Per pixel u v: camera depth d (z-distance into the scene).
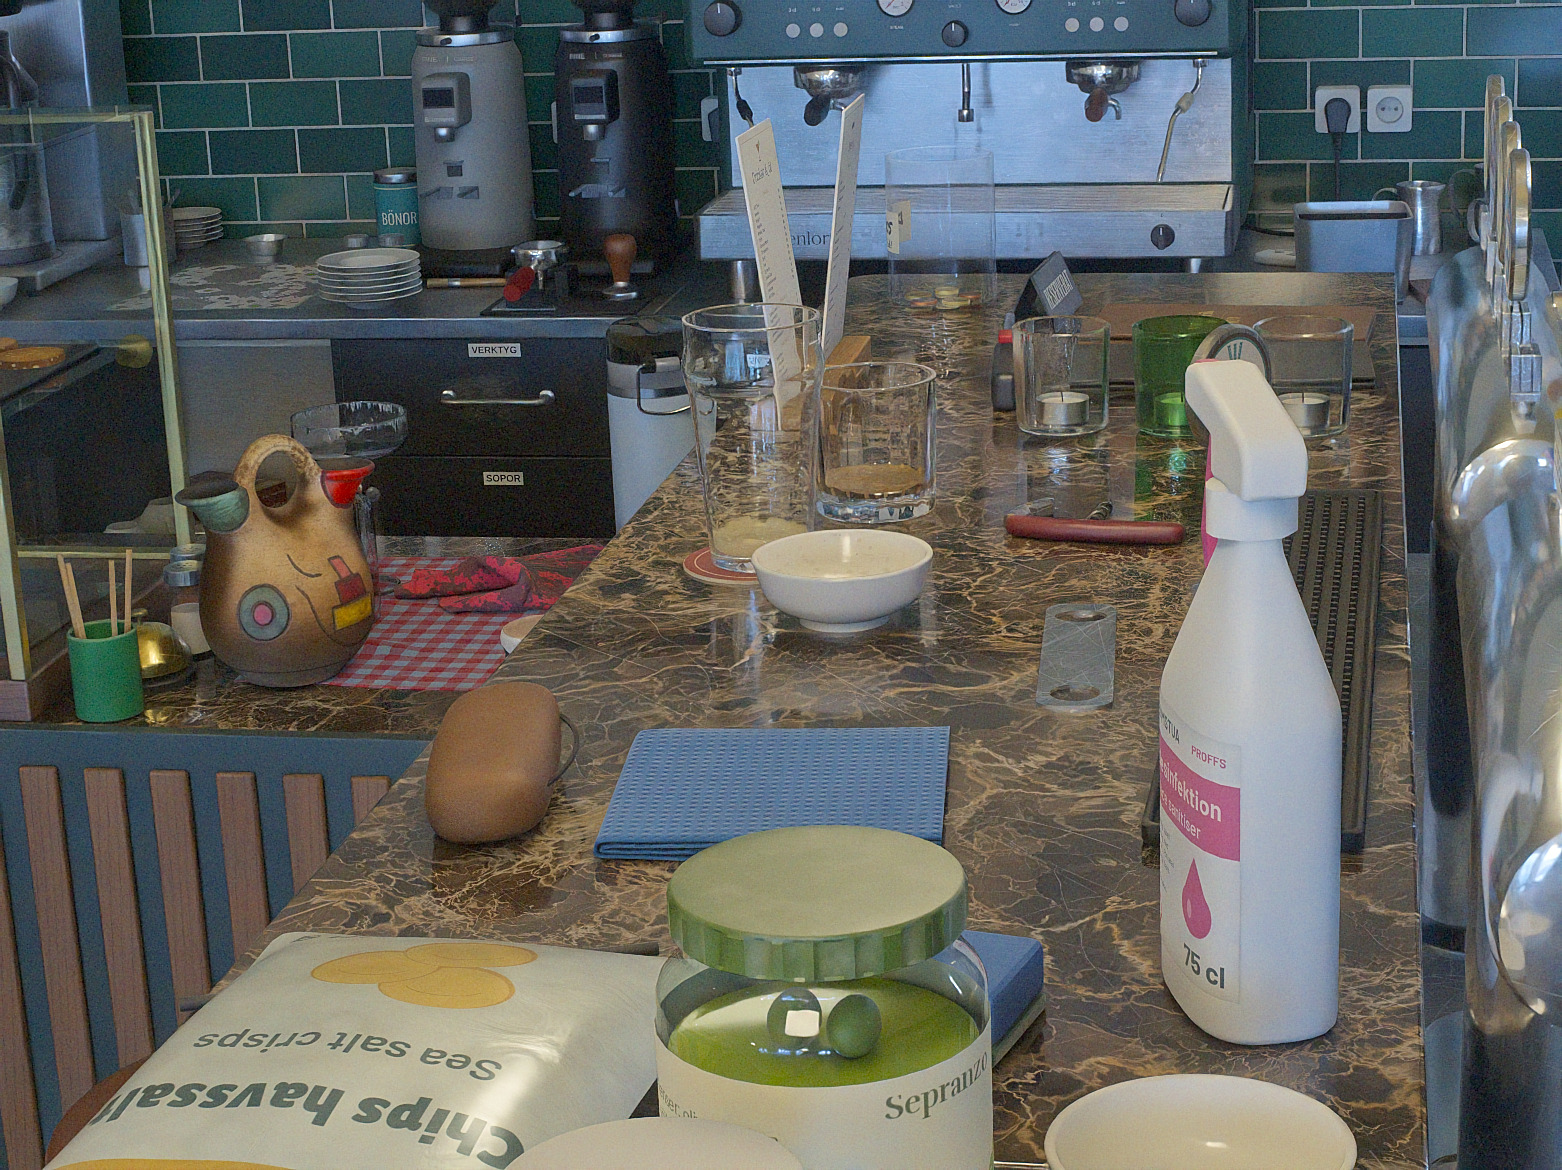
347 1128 0.973
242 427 4.799
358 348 4.068
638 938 1.267
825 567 1.732
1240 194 4.052
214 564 2.385
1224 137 4.028
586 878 1.335
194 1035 1.043
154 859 2.362
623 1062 1.049
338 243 4.627
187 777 2.329
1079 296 2.544
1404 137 4.331
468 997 1.056
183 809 2.335
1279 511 1.107
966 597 1.728
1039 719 1.517
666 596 1.756
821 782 1.410
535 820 1.371
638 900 1.308
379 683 2.422
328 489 2.415
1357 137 4.344
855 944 0.832
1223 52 3.813
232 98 4.653
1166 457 2.025
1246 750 1.102
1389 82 4.312
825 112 3.891
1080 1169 1.007
